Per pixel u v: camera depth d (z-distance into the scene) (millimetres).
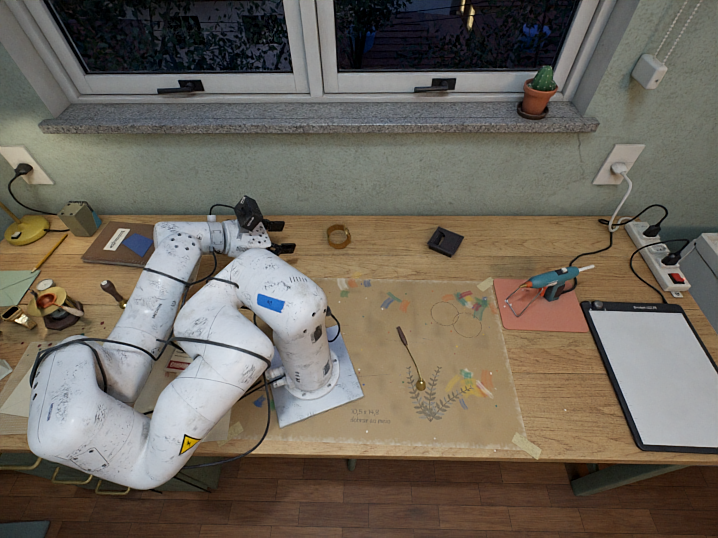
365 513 1253
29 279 957
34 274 966
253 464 1354
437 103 912
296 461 1358
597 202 1065
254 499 1284
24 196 1087
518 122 850
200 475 1175
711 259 933
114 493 1055
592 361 797
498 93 911
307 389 732
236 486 1310
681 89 808
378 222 1080
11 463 899
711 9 691
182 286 651
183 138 926
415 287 928
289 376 719
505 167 976
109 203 1103
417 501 1273
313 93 904
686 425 703
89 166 999
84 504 1282
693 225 1129
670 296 900
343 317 875
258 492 1297
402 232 1052
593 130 856
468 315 874
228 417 732
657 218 1109
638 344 811
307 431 714
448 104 908
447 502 1270
